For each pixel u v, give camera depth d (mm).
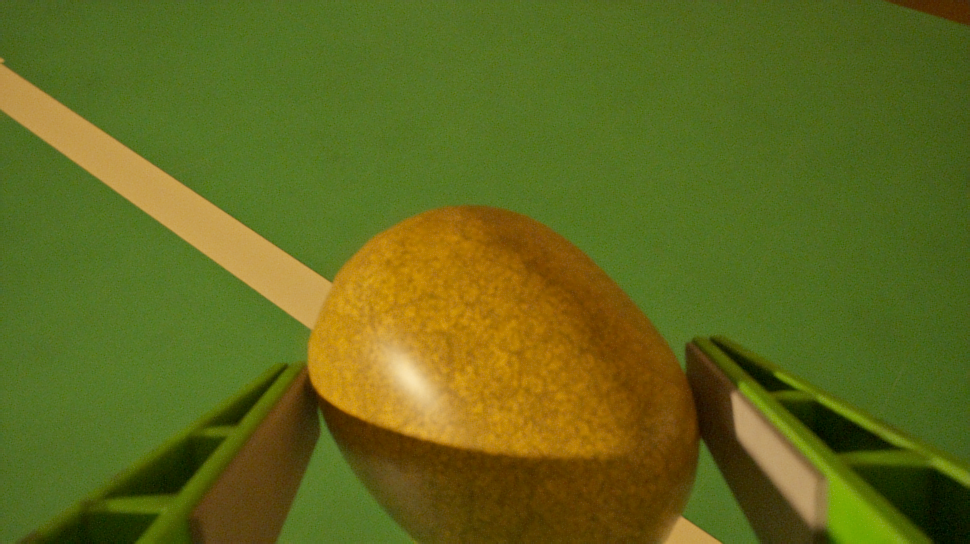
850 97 436
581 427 76
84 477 291
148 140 424
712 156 405
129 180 402
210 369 323
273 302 346
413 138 421
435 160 408
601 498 76
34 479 291
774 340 326
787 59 462
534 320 79
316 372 91
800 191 386
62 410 311
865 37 475
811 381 312
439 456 78
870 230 367
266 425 83
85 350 331
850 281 347
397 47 480
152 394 315
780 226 370
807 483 64
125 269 361
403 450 81
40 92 455
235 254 366
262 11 512
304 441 97
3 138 428
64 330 338
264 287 351
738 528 273
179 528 61
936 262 353
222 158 413
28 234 378
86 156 416
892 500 64
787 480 69
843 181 390
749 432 78
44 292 353
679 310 338
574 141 416
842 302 339
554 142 416
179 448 78
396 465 82
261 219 381
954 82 443
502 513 77
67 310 346
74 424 307
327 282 353
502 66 464
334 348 87
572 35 485
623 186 391
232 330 336
